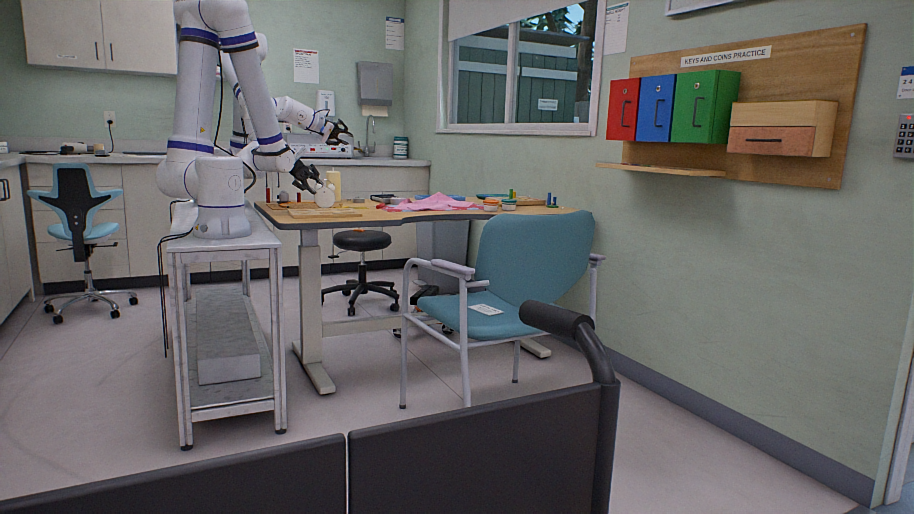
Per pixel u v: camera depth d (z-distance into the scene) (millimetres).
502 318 2131
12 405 2299
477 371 2788
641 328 2675
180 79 2098
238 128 3004
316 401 2422
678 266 2457
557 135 3158
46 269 3686
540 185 3331
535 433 535
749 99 2092
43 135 4031
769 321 2095
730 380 2259
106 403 2342
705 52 2248
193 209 2757
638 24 2577
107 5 3779
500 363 2896
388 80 4941
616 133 2532
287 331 3251
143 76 4227
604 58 2787
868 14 1742
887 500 1841
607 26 2752
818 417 1955
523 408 523
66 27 3706
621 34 2672
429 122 4670
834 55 1820
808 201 1940
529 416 528
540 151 3311
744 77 2105
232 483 416
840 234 1854
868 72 1752
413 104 4945
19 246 3367
